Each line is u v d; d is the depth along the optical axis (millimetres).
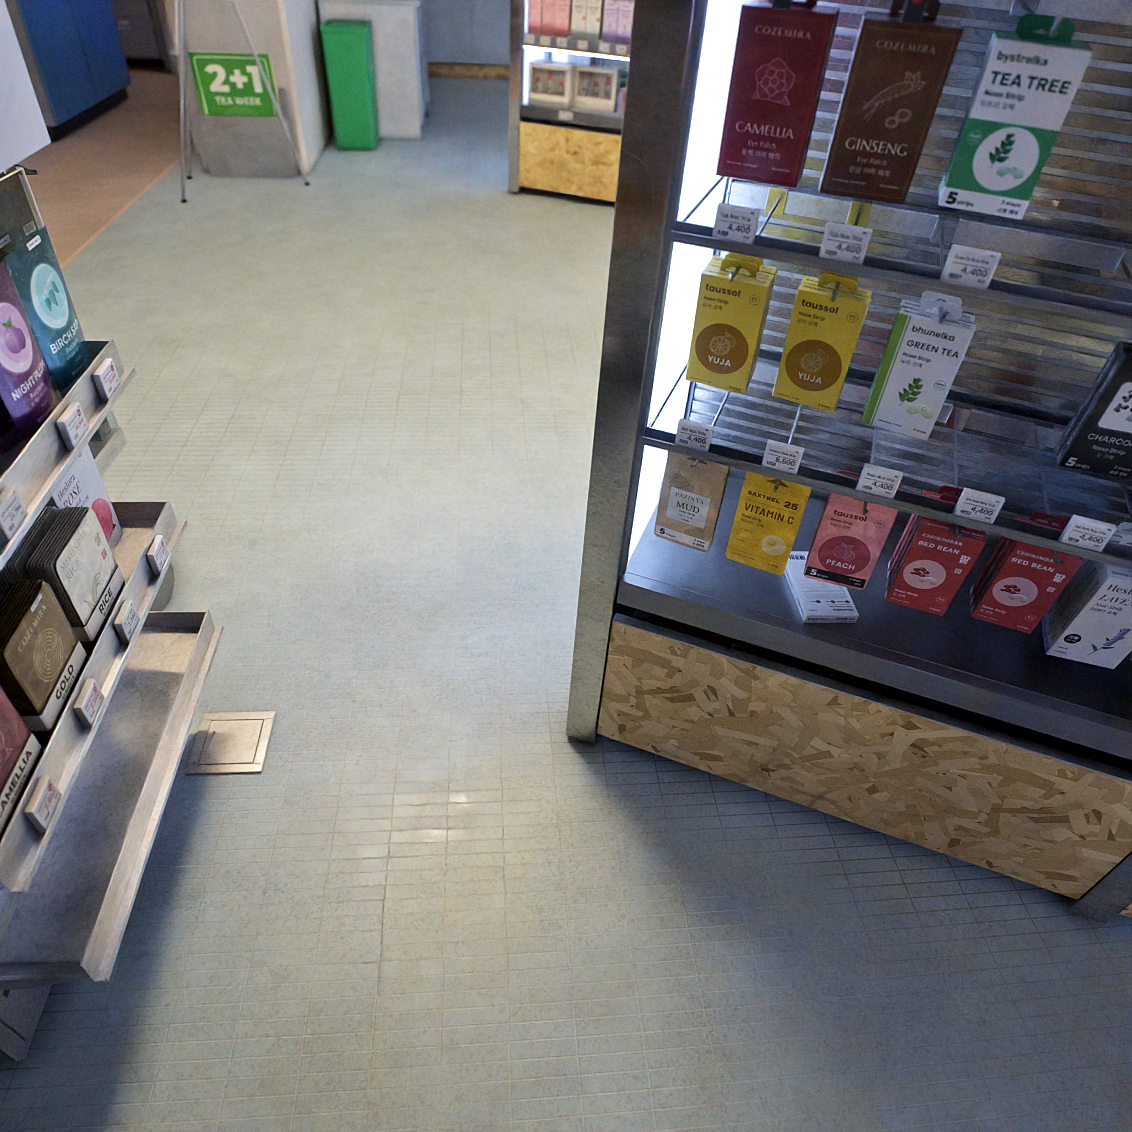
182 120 3627
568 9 3560
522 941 1227
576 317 3013
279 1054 1089
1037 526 918
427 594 1811
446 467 2203
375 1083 1069
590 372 2677
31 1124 1006
